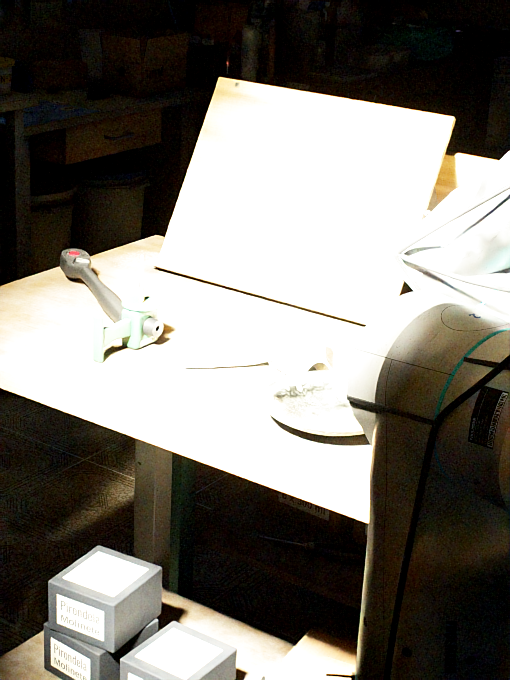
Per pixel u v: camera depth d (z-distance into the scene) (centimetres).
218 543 257.8
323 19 506.8
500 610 94.9
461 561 92.7
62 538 300.0
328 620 273.4
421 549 93.3
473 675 96.1
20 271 360.1
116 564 214.2
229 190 208.4
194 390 167.2
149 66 406.0
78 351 177.8
